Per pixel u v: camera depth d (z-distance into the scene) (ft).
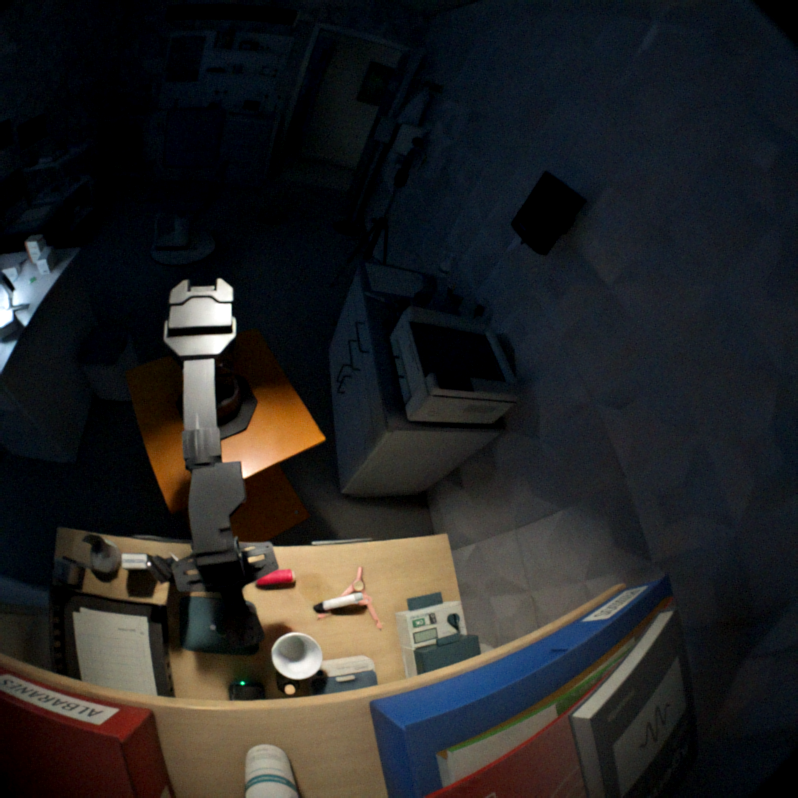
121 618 1.220
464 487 4.638
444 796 0.253
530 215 2.889
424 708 0.466
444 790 0.263
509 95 3.383
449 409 3.227
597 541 2.381
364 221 11.009
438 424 3.449
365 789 0.389
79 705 0.248
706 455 1.615
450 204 5.225
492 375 3.435
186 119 4.883
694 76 0.950
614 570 2.213
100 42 3.109
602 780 0.234
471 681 0.572
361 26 6.254
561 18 1.972
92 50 3.053
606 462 2.503
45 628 0.960
